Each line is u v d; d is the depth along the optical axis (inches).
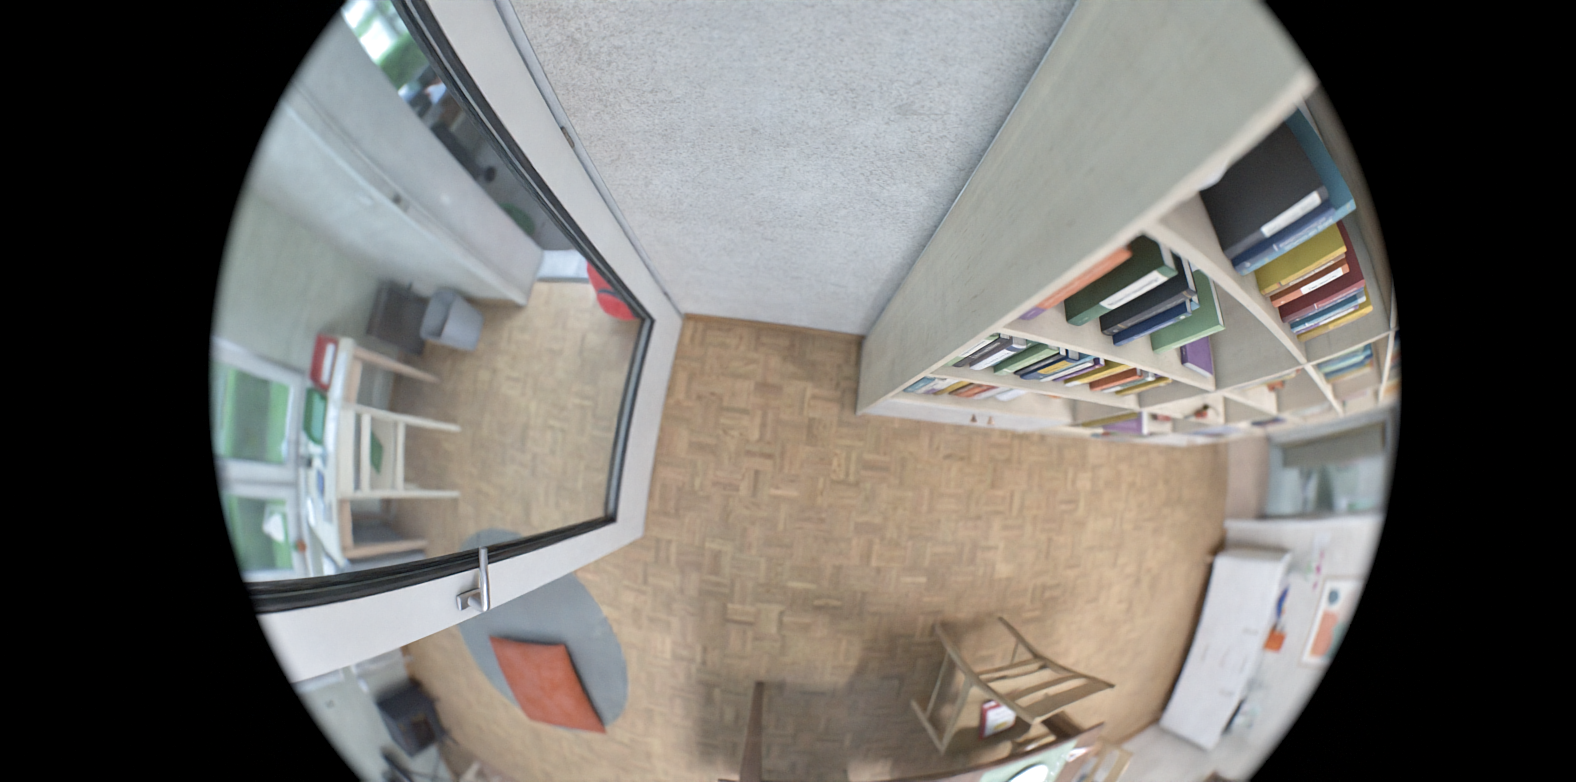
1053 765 23.17
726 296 52.96
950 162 22.74
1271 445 69.00
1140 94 6.34
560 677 43.33
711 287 50.32
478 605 15.48
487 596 15.93
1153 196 7.26
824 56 15.75
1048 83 11.80
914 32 13.08
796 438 60.61
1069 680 28.94
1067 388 32.54
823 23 13.43
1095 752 44.70
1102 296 16.77
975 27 11.67
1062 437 63.20
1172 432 46.88
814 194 29.23
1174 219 8.26
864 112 19.79
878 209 30.03
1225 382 19.67
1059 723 30.61
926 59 14.73
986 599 56.27
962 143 20.62
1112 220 9.56
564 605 51.28
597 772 41.40
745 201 31.03
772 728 49.00
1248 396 21.38
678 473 58.33
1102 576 57.46
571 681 44.38
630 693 48.57
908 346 36.28
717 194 30.18
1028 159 15.06
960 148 21.13
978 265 21.73
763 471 59.26
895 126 20.54
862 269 40.97
